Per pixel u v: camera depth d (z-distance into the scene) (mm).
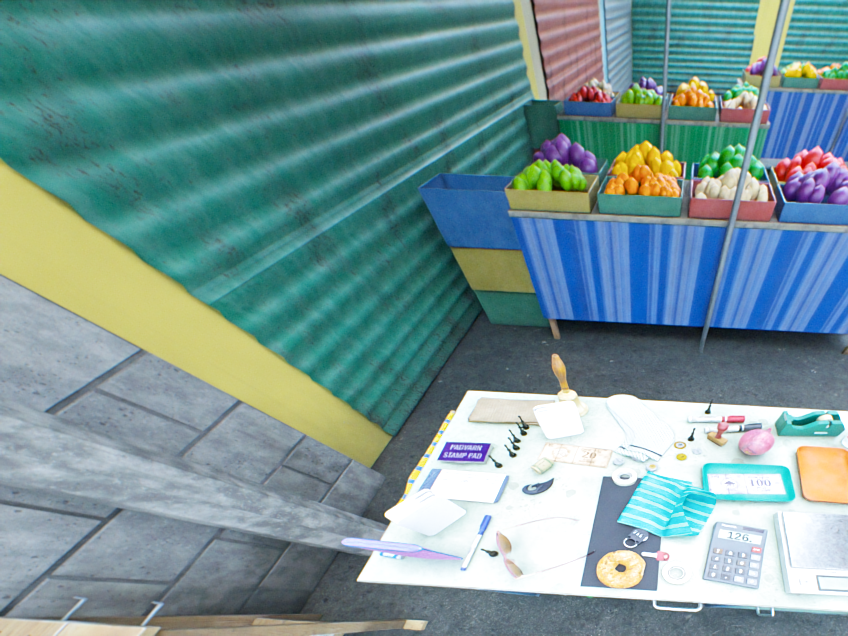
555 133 2668
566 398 641
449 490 574
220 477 780
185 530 873
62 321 664
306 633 825
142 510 708
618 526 546
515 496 579
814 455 639
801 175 1408
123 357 743
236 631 680
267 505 867
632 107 2427
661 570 511
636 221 1444
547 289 1779
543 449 636
